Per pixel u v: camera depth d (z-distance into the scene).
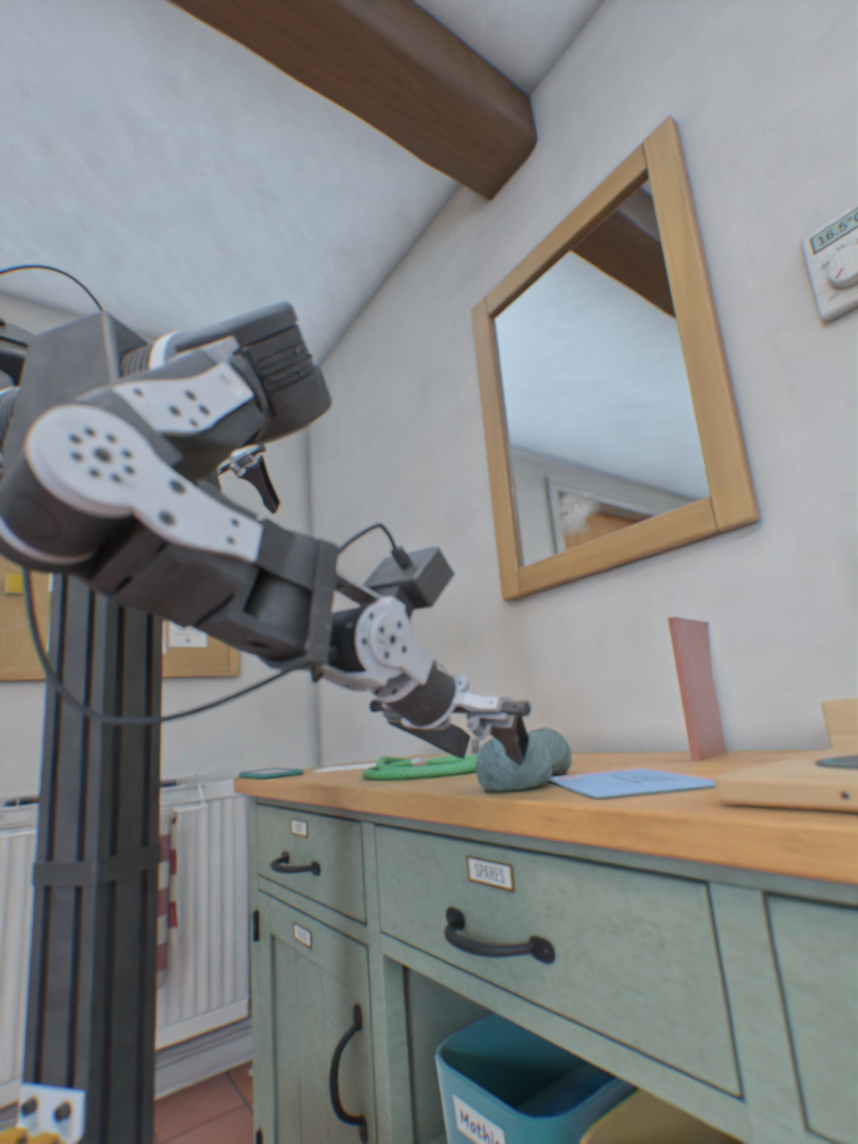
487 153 1.221
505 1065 0.749
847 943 0.318
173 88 1.171
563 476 1.086
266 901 1.022
